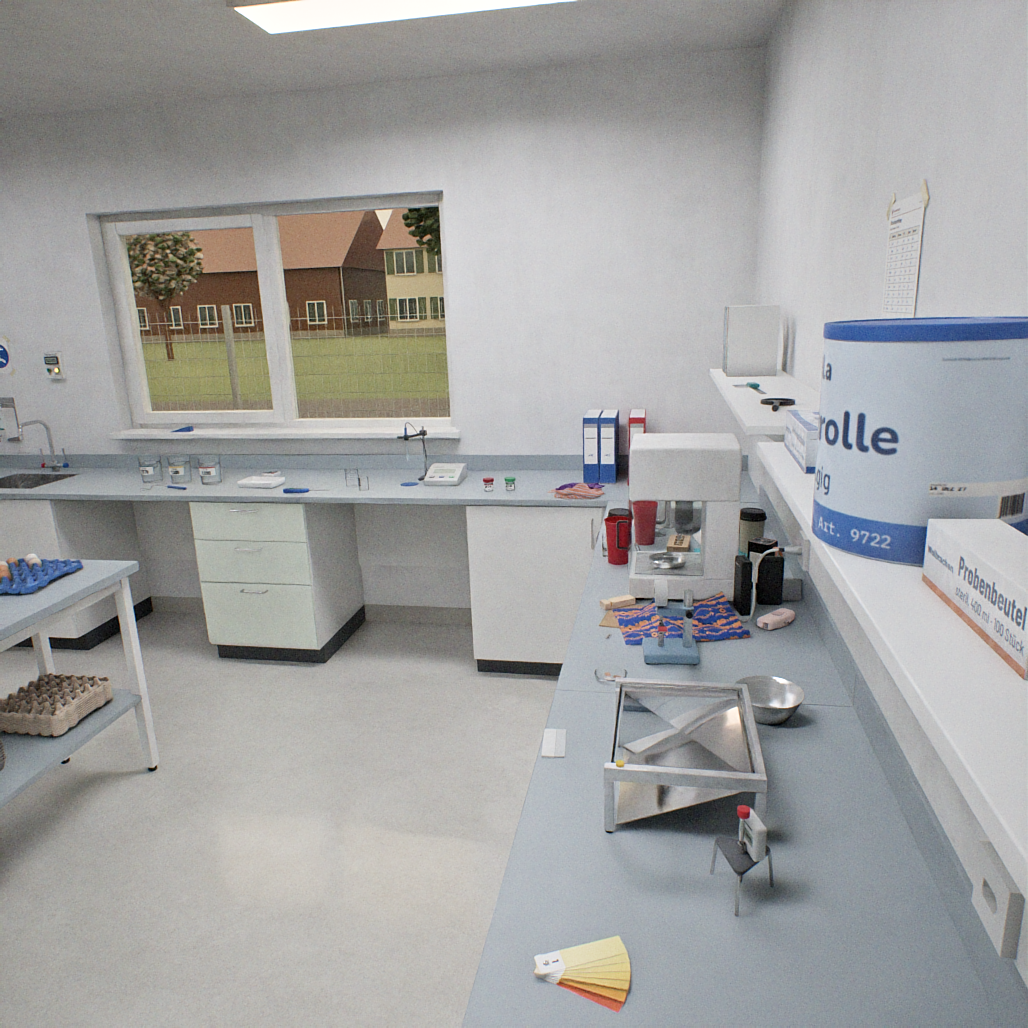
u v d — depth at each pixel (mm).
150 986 2101
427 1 2670
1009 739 463
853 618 1500
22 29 2915
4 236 4333
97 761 3182
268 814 2806
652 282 3763
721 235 3652
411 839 2646
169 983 2109
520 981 1002
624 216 3709
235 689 3752
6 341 4498
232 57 3317
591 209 3729
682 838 1256
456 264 3914
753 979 992
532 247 3824
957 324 695
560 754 1497
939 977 985
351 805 2840
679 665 1850
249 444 4383
